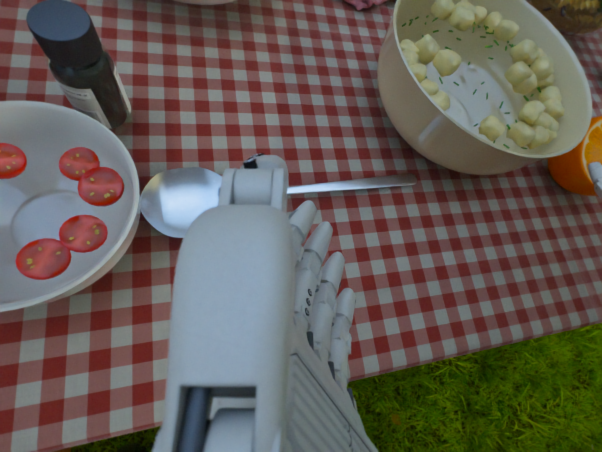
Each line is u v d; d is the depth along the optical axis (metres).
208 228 0.051
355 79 0.405
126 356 0.247
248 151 0.332
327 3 0.438
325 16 0.429
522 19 0.379
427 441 0.982
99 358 0.242
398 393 1.025
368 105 0.396
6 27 0.309
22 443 0.216
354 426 0.102
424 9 0.377
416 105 0.294
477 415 1.046
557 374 1.171
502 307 0.350
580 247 0.409
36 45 0.311
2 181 0.250
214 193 0.301
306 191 0.319
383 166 0.371
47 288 0.232
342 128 0.374
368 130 0.383
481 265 0.361
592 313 0.379
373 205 0.350
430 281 0.337
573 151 0.379
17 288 0.227
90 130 0.242
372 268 0.325
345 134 0.372
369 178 0.351
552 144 0.342
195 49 0.358
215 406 0.077
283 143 0.347
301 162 0.344
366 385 0.979
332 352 0.157
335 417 0.091
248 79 0.363
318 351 0.124
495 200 0.398
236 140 0.333
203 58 0.356
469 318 0.335
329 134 0.366
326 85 0.389
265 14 0.402
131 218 0.218
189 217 0.288
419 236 0.352
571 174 0.387
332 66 0.402
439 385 1.055
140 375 0.246
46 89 0.300
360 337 0.299
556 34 0.366
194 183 0.296
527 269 0.376
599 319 0.380
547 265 0.385
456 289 0.342
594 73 0.555
